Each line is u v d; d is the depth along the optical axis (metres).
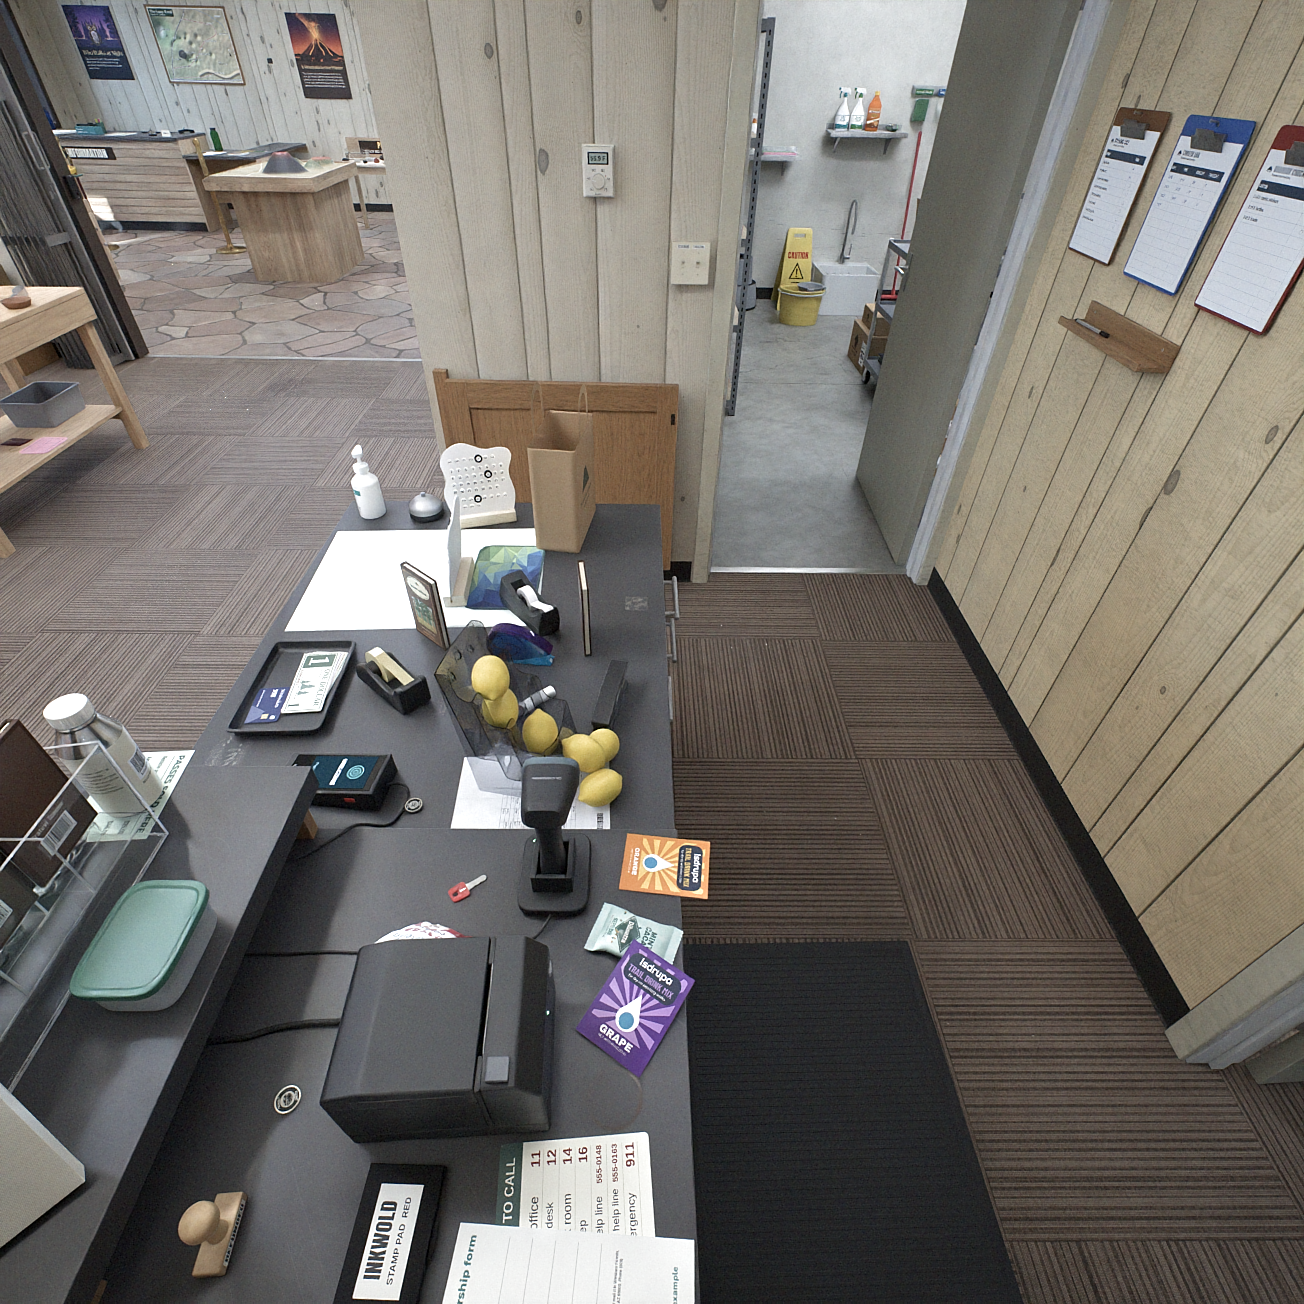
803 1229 1.321
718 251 2.133
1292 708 1.320
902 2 5.134
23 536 3.137
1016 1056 1.567
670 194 2.051
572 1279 0.610
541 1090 0.631
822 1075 1.523
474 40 1.821
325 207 6.455
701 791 2.117
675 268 2.152
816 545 3.200
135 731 2.260
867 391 4.703
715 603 2.846
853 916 1.816
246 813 0.861
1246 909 1.416
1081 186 1.963
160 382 4.595
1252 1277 1.288
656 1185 0.667
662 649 1.348
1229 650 1.462
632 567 1.562
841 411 4.427
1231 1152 1.436
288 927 0.856
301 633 1.365
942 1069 1.539
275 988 0.800
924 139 5.675
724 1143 1.424
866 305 4.991
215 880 0.791
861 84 5.442
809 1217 1.335
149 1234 0.633
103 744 0.782
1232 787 1.451
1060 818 2.028
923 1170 1.396
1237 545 1.444
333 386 4.596
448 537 1.324
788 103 5.516
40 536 3.139
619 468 2.546
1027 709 2.210
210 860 0.810
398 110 1.916
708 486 2.656
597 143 1.967
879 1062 1.544
